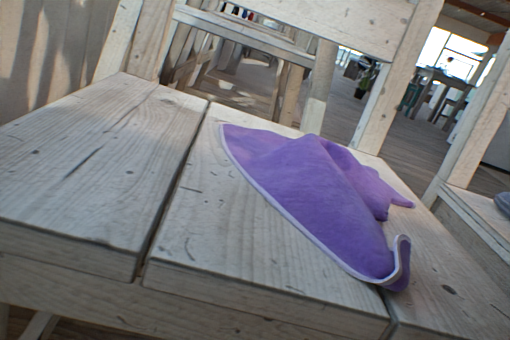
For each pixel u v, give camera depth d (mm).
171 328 256
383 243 277
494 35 10580
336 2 541
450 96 8876
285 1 536
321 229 289
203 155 361
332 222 291
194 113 478
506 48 572
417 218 409
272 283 221
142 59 544
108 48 648
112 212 231
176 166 320
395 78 576
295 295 220
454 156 612
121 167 286
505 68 566
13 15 576
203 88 2711
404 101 6061
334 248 276
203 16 747
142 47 539
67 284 239
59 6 692
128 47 659
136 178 278
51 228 200
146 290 242
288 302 221
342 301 228
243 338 261
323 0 539
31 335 419
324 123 3073
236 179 337
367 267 263
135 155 312
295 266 245
